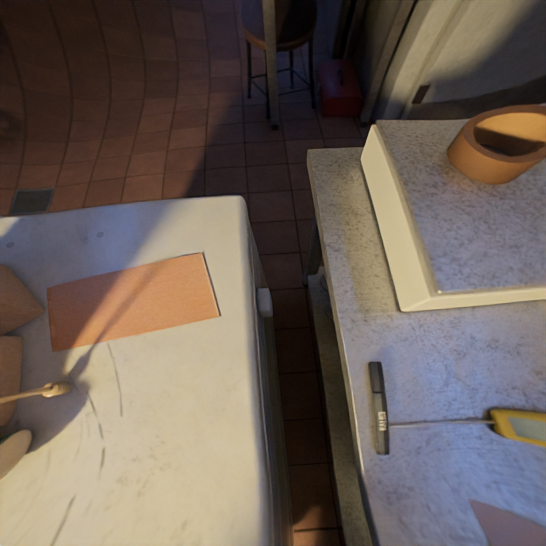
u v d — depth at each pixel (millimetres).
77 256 456
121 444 355
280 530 476
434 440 351
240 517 327
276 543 404
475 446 348
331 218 472
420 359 390
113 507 335
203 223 473
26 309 394
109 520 333
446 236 336
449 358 389
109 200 1509
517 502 335
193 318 413
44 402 375
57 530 335
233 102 1781
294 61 1943
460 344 396
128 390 381
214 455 350
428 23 1154
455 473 339
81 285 435
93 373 389
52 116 1762
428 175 369
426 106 1373
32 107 1778
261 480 340
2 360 375
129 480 341
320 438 1088
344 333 405
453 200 354
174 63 1948
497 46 1206
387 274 435
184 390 381
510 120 355
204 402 375
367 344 399
